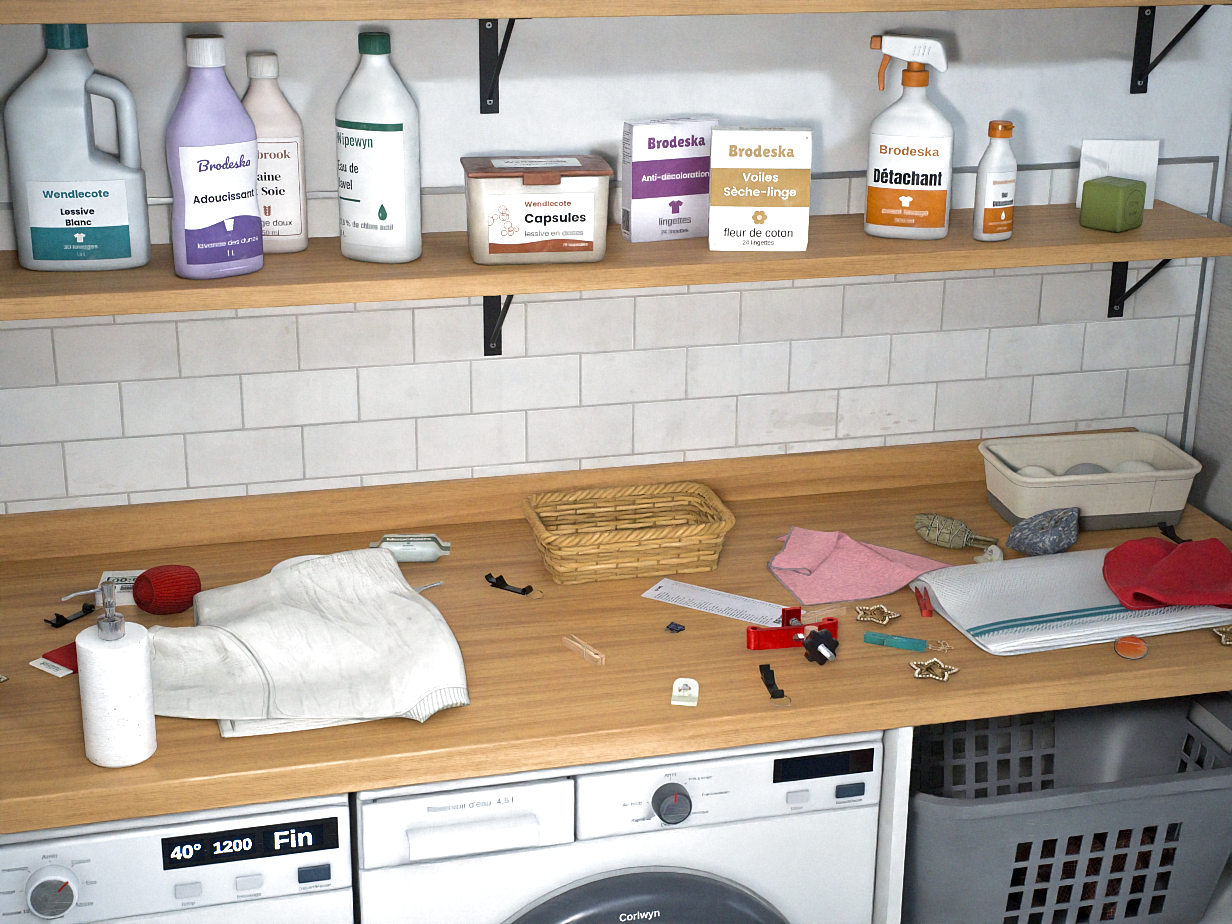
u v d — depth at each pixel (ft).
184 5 6.685
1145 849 7.777
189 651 6.892
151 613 7.356
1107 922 7.923
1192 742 8.792
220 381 7.962
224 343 7.914
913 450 8.870
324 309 7.977
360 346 8.069
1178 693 7.136
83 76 7.038
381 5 6.858
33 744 6.415
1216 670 7.147
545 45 7.868
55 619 7.321
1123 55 8.562
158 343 7.843
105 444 7.923
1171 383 9.178
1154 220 8.379
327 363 8.056
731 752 6.858
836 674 6.997
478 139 7.923
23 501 7.916
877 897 7.285
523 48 7.849
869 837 7.146
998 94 8.466
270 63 7.355
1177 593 7.548
